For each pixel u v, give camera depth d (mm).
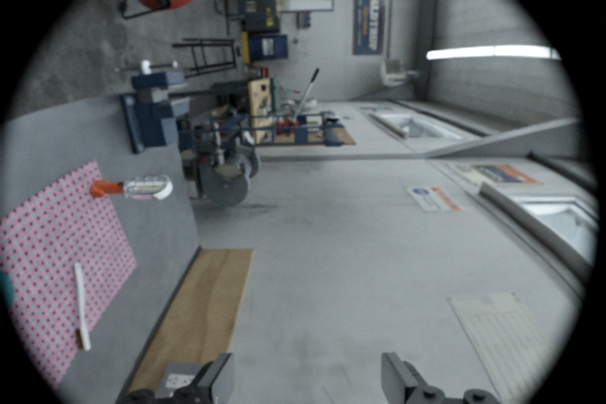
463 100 5005
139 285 712
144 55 2130
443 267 1031
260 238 1266
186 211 1033
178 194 967
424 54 6155
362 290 945
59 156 455
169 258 890
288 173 2059
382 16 6034
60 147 457
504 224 1286
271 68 6699
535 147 2246
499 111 3981
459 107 5172
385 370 131
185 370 628
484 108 4368
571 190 1612
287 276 1025
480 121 4023
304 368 695
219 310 865
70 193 483
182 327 804
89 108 529
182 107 714
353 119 4177
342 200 1602
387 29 6172
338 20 6127
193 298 915
